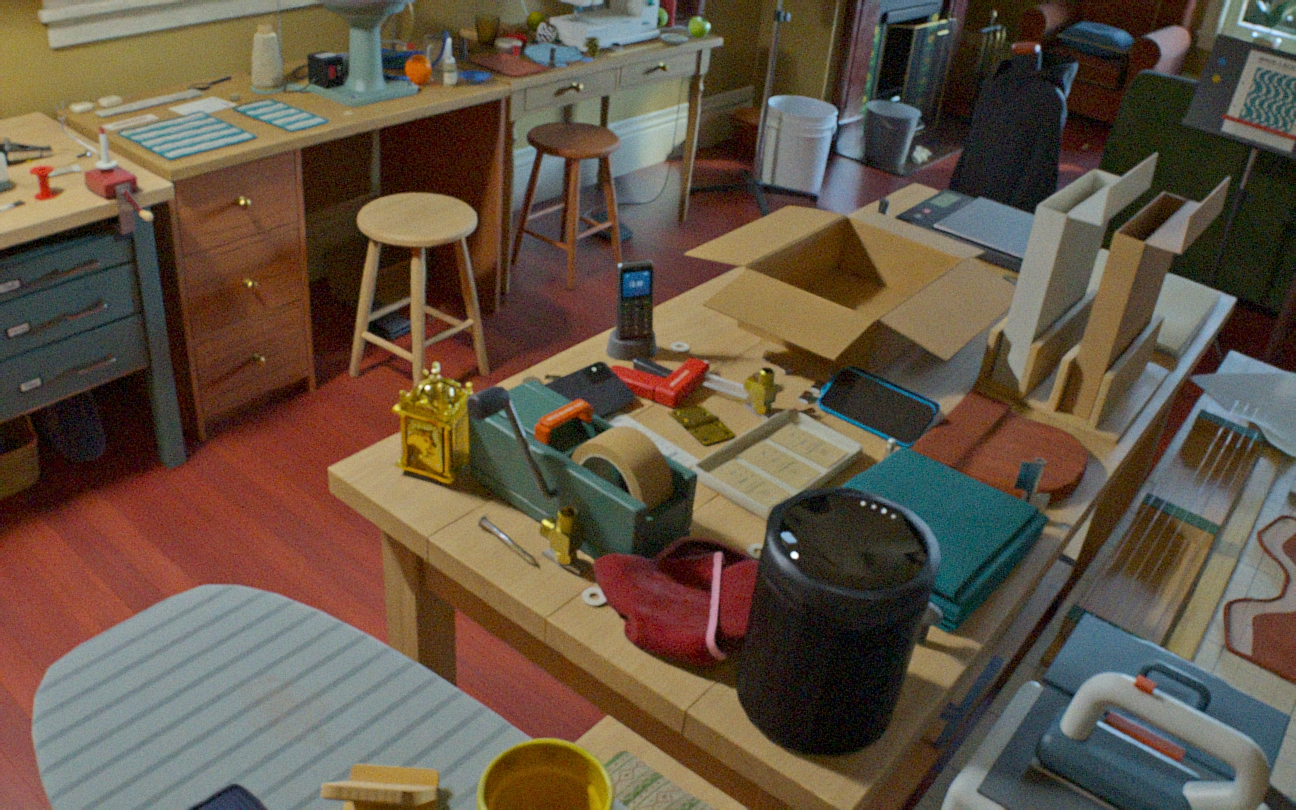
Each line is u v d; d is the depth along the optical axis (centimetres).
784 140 464.6
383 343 300.8
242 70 310.4
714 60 500.1
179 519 250.1
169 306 261.7
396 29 349.9
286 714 95.3
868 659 88.4
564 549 111.8
